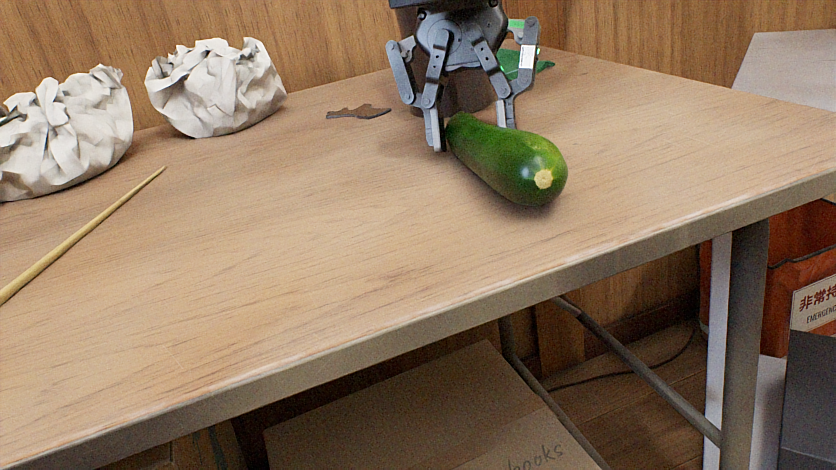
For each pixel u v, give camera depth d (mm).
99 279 439
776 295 1117
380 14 940
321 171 565
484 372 929
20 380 340
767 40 828
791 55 748
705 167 436
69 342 368
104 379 327
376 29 946
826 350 921
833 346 926
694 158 453
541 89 687
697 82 614
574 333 1295
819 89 627
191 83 715
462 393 896
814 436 790
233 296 384
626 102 595
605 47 1097
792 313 1125
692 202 393
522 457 774
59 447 288
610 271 369
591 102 614
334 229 448
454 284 353
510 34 1008
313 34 916
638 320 1350
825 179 407
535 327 1257
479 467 772
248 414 1107
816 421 810
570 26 1059
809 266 1115
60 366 346
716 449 766
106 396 314
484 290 344
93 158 655
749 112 517
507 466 766
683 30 1142
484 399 877
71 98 671
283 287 384
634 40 1113
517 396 872
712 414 746
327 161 588
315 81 941
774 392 990
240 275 408
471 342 1228
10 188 635
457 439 819
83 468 295
